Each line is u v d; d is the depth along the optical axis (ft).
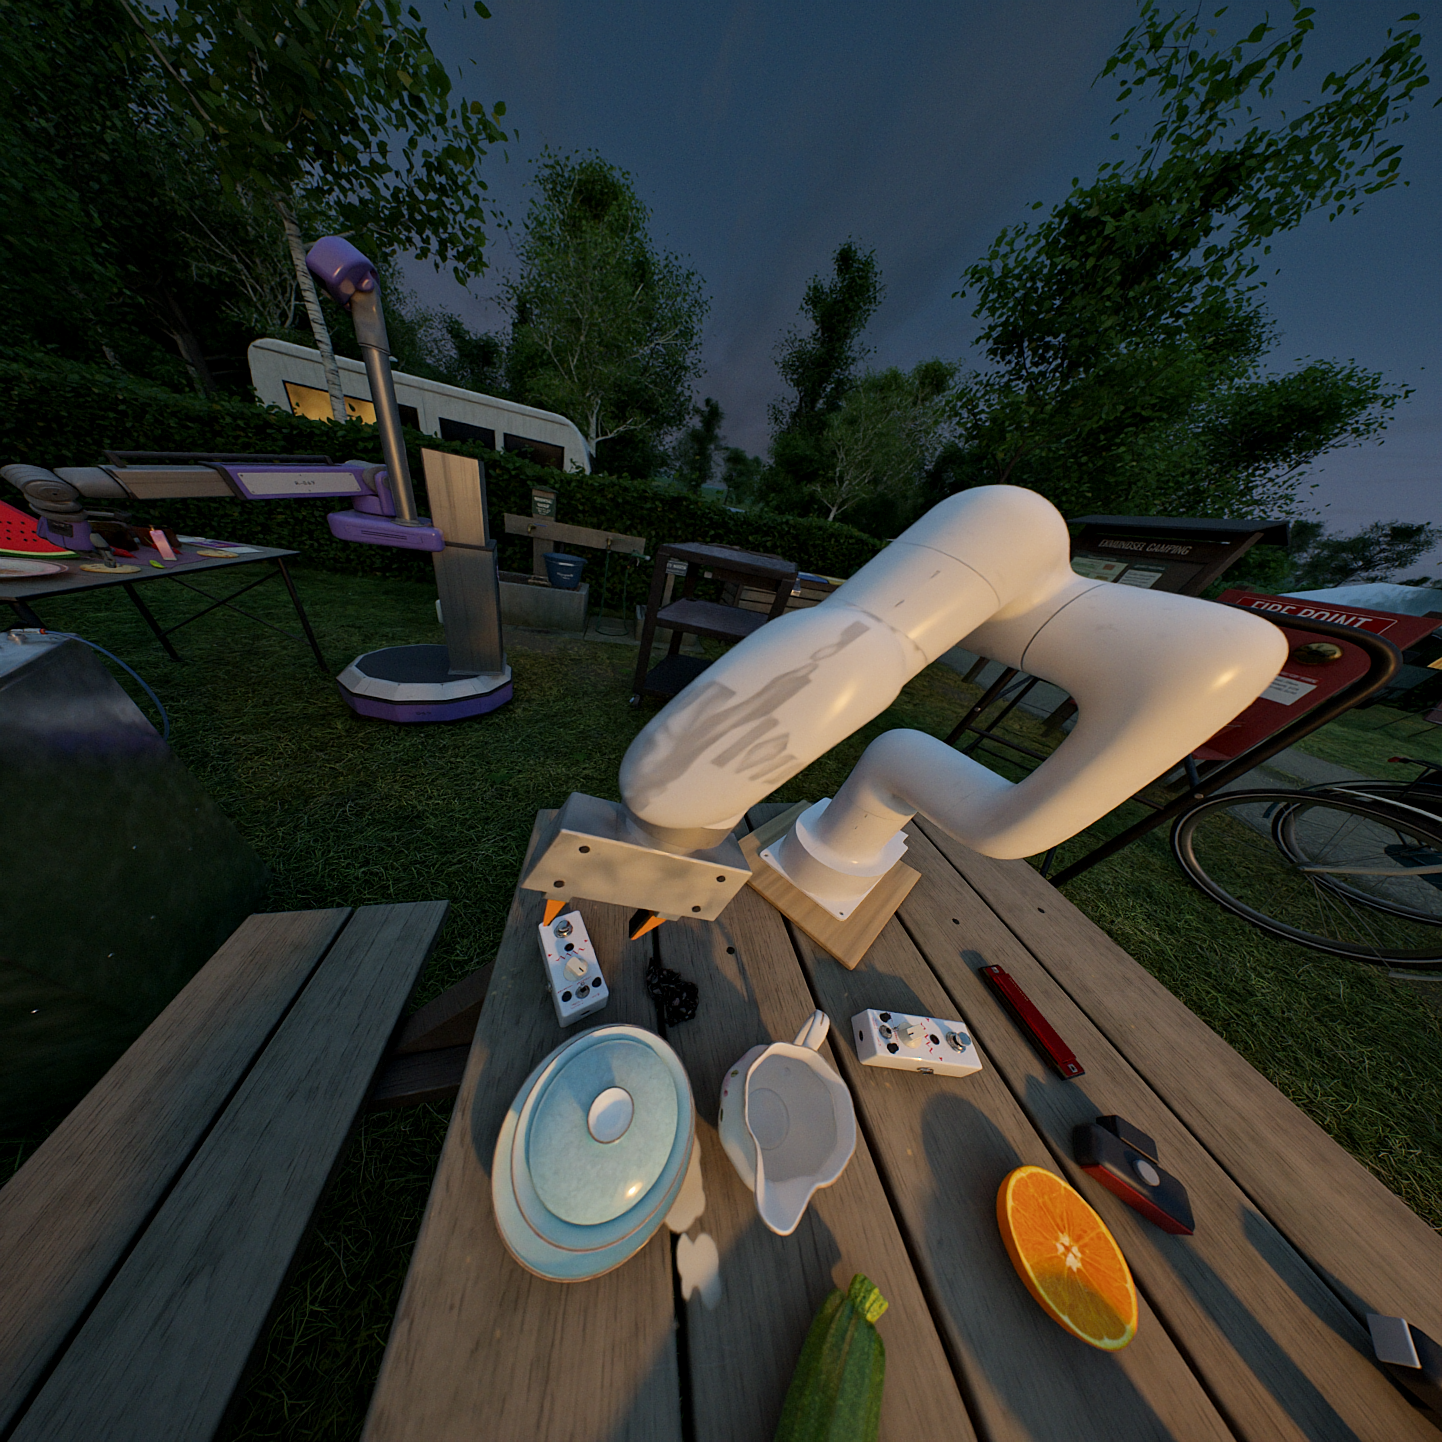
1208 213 8.706
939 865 1.882
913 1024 1.127
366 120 6.899
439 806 4.158
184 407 7.832
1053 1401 0.694
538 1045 1.001
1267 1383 0.753
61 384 7.377
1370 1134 2.984
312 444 8.446
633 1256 0.748
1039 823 0.869
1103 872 5.256
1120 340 9.187
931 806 1.111
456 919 3.157
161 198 45.364
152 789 2.119
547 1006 1.080
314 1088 1.403
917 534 0.682
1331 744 14.798
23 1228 1.073
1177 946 4.320
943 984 1.365
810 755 0.573
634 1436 0.604
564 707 6.523
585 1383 0.633
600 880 0.796
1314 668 6.522
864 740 7.546
